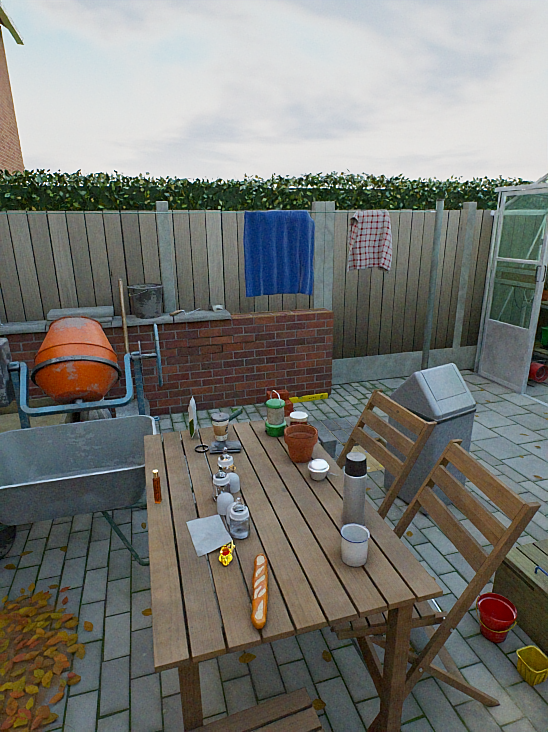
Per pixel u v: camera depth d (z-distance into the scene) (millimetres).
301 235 2457
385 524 1465
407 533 2517
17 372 2605
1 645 1864
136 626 1962
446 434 2545
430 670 1509
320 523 1473
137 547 2439
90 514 2722
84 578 2233
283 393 4080
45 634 1916
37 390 3728
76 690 1697
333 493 1635
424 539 2476
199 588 1217
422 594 1190
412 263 4690
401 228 4542
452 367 2678
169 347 3939
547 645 1800
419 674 1473
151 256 3942
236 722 1157
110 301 3954
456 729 1553
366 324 4743
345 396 4508
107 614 2022
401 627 1271
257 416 4071
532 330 4316
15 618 1987
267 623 1108
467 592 1406
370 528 1447
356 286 4585
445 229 4684
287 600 1175
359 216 2525
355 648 1854
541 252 4124
